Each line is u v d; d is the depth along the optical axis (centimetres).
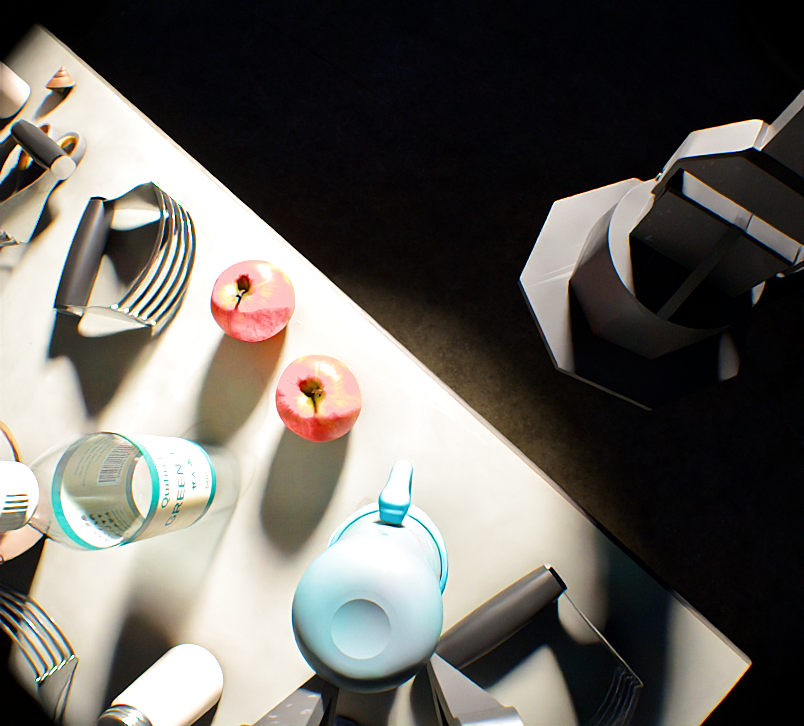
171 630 33.6
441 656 30.4
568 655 32.3
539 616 33.1
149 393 37.9
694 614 32.6
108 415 37.6
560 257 38.3
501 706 14.3
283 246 40.4
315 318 38.8
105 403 37.9
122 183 42.8
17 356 39.2
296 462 36.2
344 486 35.7
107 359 38.7
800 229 21.5
